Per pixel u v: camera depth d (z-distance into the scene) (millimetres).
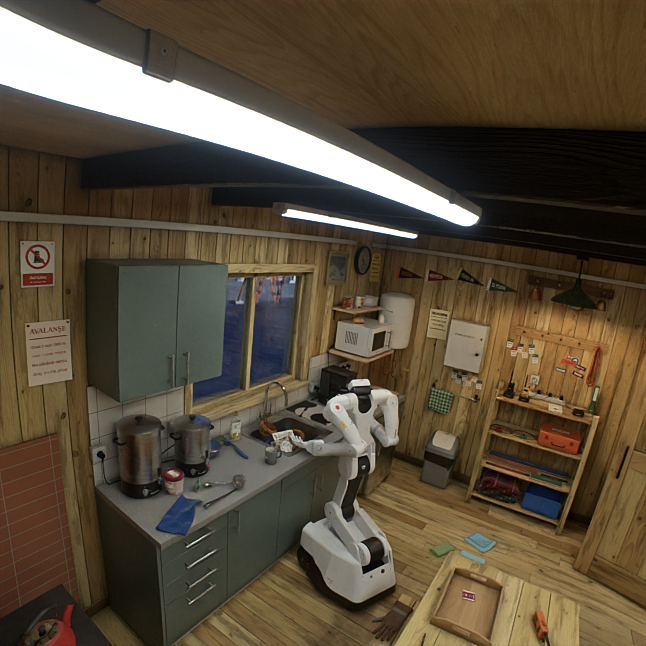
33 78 205
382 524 3422
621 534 2695
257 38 508
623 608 2586
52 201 1607
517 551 3148
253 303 2975
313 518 3050
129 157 1453
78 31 203
